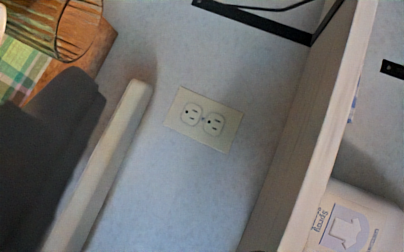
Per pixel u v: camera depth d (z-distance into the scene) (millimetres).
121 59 614
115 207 511
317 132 284
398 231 343
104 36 582
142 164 532
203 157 519
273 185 392
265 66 559
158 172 522
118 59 615
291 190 289
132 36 628
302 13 584
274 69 554
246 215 473
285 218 266
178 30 616
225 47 586
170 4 640
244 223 468
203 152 522
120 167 536
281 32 574
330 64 340
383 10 556
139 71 598
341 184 390
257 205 449
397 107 490
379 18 552
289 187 303
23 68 405
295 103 489
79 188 419
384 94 502
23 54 397
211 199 491
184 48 600
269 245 277
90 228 458
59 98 56
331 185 388
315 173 263
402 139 469
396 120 482
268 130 517
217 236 468
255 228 384
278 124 518
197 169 513
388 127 481
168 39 612
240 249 421
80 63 536
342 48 311
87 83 66
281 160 411
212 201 490
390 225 349
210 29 605
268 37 578
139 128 557
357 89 314
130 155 541
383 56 526
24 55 399
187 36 608
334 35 377
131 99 464
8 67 380
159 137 545
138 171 528
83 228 429
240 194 486
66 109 55
